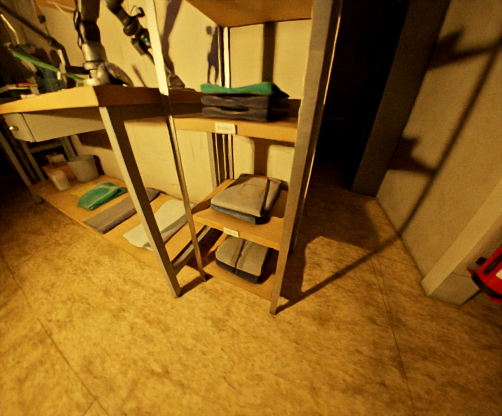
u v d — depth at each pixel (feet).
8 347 1.814
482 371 1.807
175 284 2.561
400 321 2.458
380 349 2.154
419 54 3.942
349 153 7.836
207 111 1.569
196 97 2.111
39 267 2.924
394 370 1.944
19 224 3.941
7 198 5.050
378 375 1.914
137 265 3.194
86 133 4.849
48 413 1.429
